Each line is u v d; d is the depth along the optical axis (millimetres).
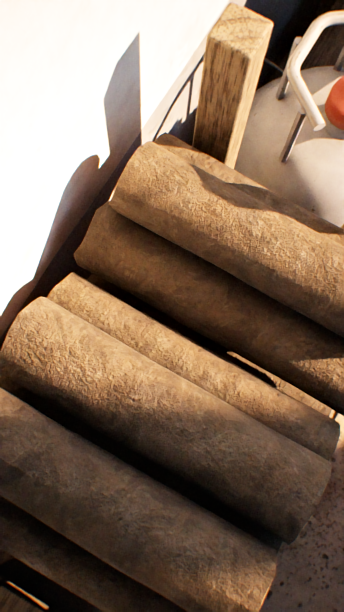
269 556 581
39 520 628
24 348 603
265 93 988
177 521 575
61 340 603
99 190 789
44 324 607
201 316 697
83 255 714
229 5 596
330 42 1295
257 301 690
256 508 587
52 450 585
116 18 573
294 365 684
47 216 677
